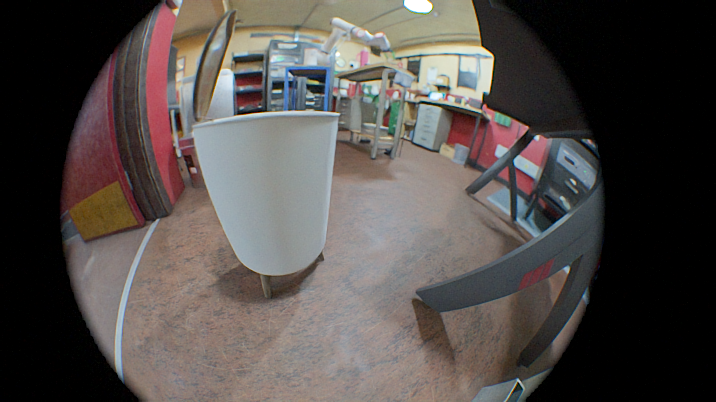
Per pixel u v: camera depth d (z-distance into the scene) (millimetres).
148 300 226
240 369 192
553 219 785
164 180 538
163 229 474
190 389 99
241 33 1475
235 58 1650
